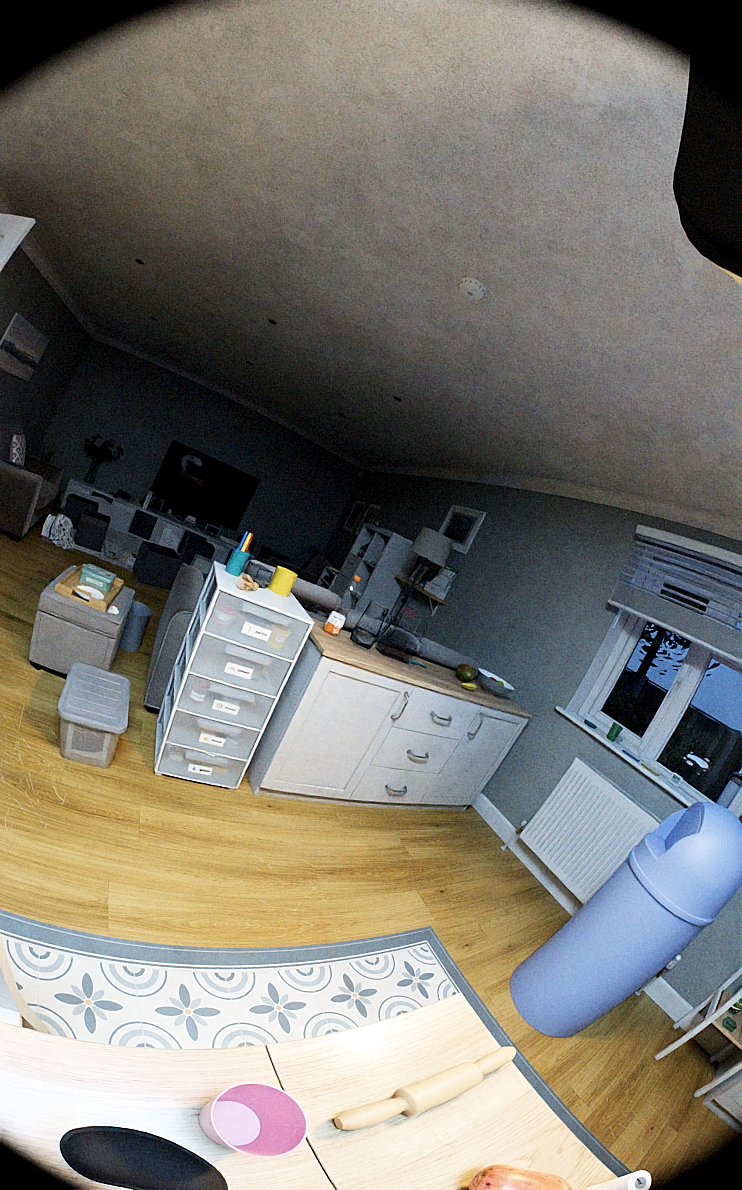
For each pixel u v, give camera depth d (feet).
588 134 1.058
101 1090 0.307
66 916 2.149
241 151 2.287
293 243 4.263
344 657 5.163
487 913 4.910
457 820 7.452
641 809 5.003
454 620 11.115
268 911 3.587
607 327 3.385
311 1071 0.694
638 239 1.898
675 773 5.253
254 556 18.208
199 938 2.811
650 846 3.181
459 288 4.023
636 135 0.814
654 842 3.330
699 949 3.157
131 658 7.100
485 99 1.096
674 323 2.605
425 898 4.853
